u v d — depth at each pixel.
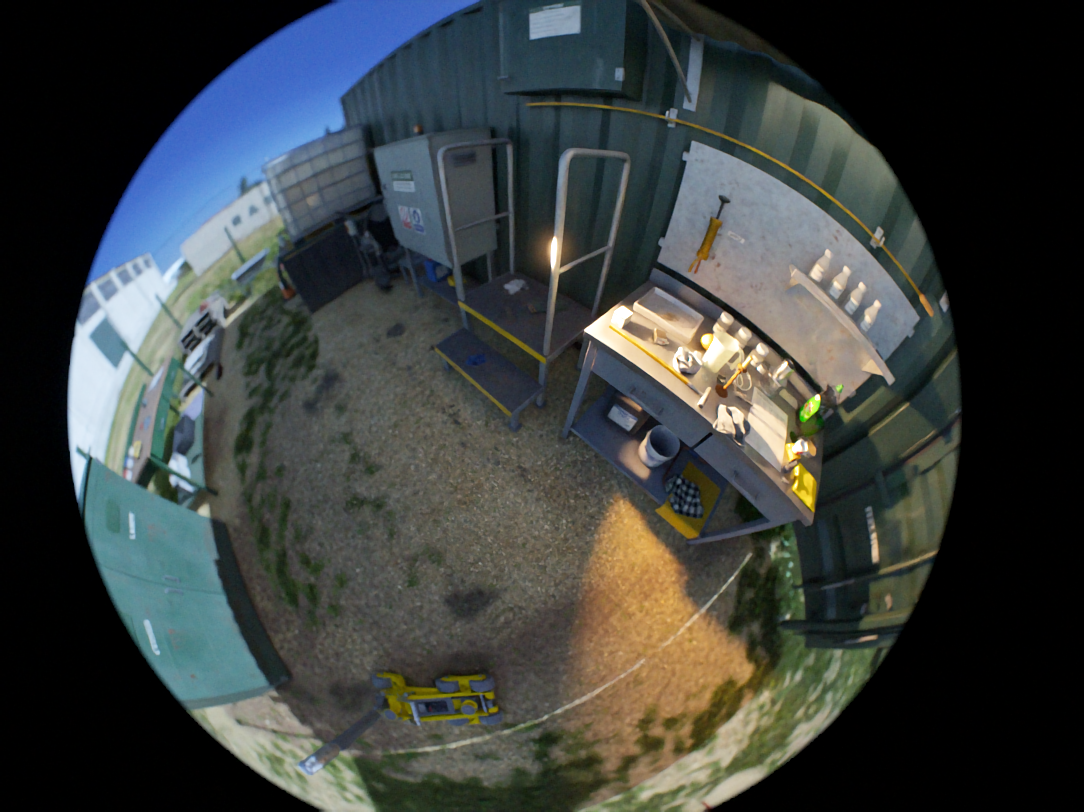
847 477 0.648
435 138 0.883
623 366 0.890
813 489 0.537
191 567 0.611
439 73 0.761
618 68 0.353
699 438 0.796
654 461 1.287
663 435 1.356
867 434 0.495
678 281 1.003
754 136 0.321
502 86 0.643
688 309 0.961
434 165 1.015
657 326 0.926
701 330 0.928
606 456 1.423
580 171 0.997
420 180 1.150
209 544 0.908
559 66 0.447
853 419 0.558
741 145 0.377
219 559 0.922
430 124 1.226
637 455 1.419
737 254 0.715
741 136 0.361
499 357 1.694
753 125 0.287
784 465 0.601
